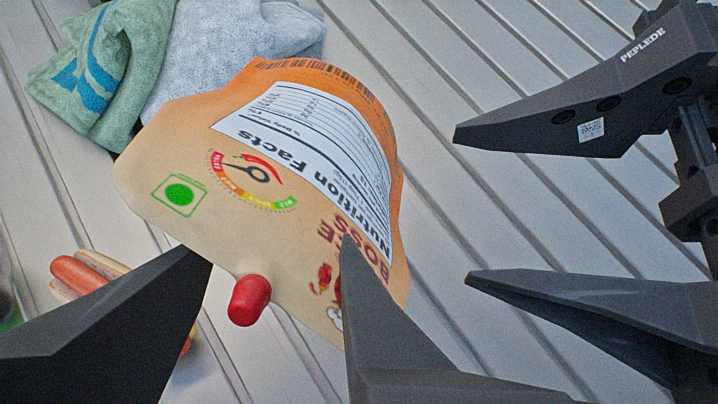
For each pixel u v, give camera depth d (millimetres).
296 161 149
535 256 389
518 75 481
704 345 112
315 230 130
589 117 160
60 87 426
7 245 387
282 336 350
